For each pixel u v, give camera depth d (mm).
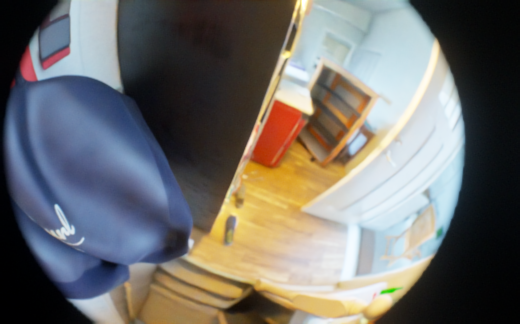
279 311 983
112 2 87
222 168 294
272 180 1553
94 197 140
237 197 1271
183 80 185
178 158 341
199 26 123
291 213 1309
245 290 806
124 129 162
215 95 184
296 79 1706
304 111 1035
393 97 1029
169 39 144
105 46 149
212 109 202
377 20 982
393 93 1025
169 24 127
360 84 1004
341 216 1157
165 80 195
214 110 202
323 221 1269
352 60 2386
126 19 125
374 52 1429
